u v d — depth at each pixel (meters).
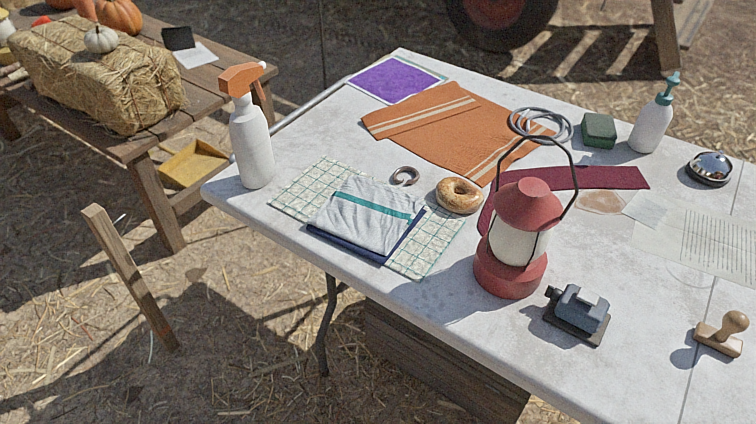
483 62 2.874
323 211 0.913
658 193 0.978
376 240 0.862
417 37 3.090
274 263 1.780
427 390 1.445
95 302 1.652
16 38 1.472
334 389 1.444
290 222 0.909
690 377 0.699
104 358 1.506
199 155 2.218
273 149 1.066
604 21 3.299
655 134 1.028
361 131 1.117
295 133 1.109
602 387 0.687
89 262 1.774
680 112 2.518
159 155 2.219
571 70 2.817
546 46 3.028
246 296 1.676
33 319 1.602
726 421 0.655
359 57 2.900
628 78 2.760
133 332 1.572
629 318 0.769
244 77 0.827
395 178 0.986
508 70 2.809
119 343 1.543
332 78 2.723
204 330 1.580
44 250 1.812
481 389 1.272
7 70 1.718
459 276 0.824
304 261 1.788
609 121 1.100
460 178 0.959
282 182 0.989
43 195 2.023
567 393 0.681
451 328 0.755
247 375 1.472
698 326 0.742
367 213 0.910
